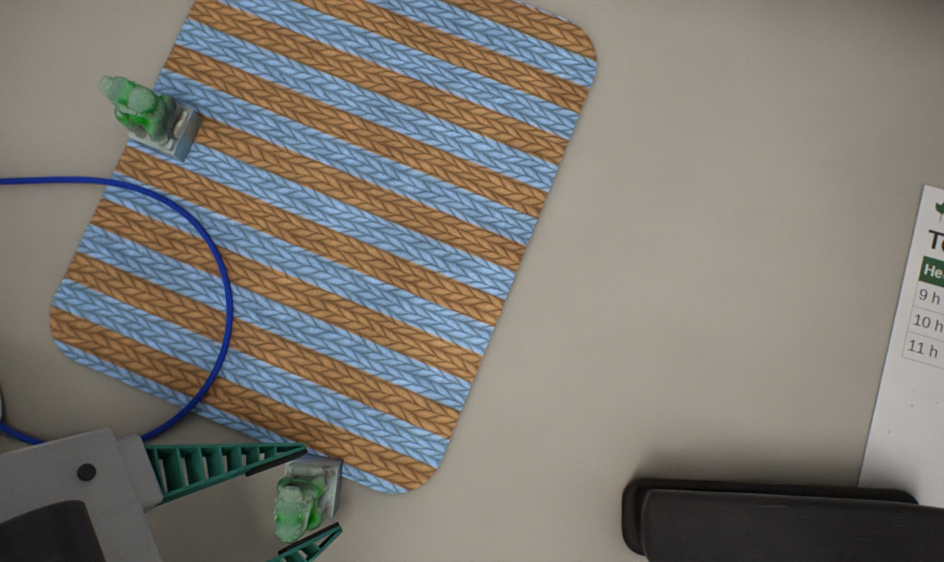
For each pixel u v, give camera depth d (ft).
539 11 1.351
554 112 1.327
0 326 1.289
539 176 1.312
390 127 1.324
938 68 1.345
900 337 1.282
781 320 1.289
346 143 1.320
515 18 1.349
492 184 1.311
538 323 1.289
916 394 1.269
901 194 1.316
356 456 1.252
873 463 1.255
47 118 1.336
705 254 1.303
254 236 1.300
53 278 1.300
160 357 1.273
